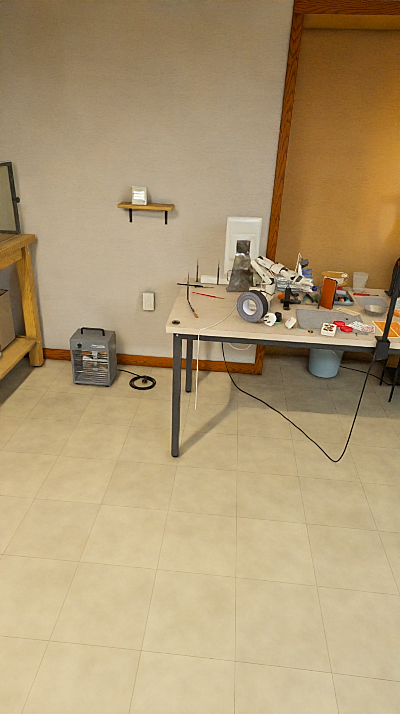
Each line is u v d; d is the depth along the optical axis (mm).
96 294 3082
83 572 1755
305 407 2872
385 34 2627
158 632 1560
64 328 3213
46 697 1377
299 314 2211
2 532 1911
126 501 2092
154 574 1758
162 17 2389
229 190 2723
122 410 2759
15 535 1899
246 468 2328
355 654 1524
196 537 1924
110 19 2412
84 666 1457
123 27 2422
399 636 1586
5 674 1430
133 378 3103
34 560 1795
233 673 1455
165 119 2590
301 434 2612
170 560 1817
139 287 3034
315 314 2220
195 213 2797
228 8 2350
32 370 3161
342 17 2376
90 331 2980
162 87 2524
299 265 2159
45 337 3257
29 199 2847
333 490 2211
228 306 2285
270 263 2204
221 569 1790
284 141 2576
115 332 3193
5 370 2695
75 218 2873
